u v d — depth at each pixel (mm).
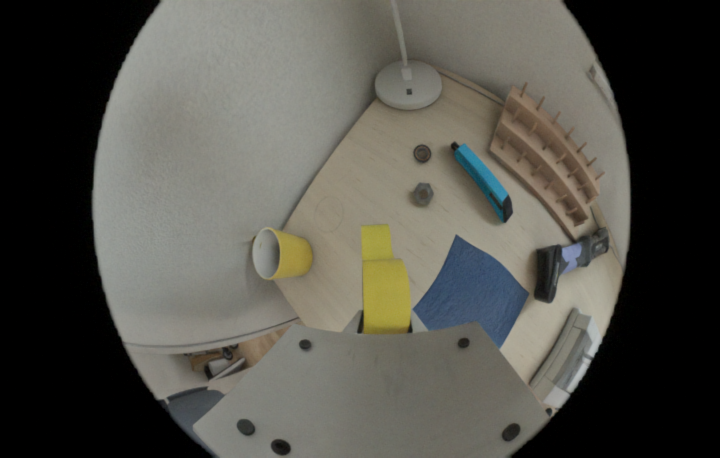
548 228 182
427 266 256
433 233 266
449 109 308
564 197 146
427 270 254
